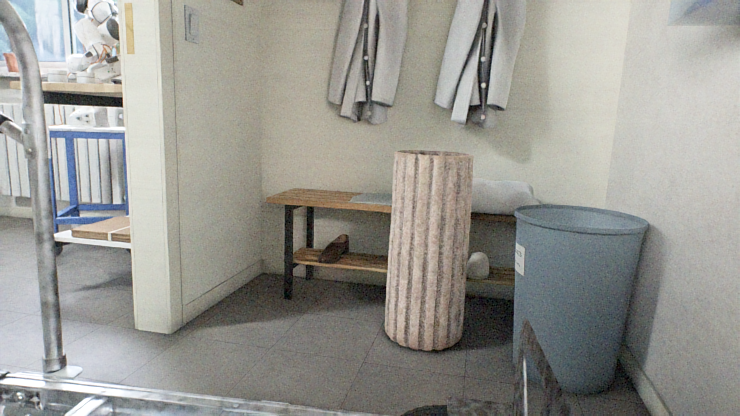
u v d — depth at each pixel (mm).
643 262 1560
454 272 1663
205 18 1841
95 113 2692
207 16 1852
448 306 1669
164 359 1576
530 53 2048
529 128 2099
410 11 2125
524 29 2038
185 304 1855
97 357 1574
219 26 1939
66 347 1632
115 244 1992
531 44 2041
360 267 2072
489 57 1974
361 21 2040
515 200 1821
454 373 1557
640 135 1688
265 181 2410
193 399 886
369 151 2270
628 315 1666
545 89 2059
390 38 2101
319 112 2291
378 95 2043
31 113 870
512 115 2105
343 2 2182
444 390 1456
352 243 2365
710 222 1138
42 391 902
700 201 1197
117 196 3186
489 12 1901
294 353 1647
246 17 2146
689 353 1193
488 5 1902
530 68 2058
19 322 1808
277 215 2427
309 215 2330
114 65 2233
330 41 2224
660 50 1561
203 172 1905
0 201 3541
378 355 1656
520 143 2117
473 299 2221
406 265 1656
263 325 1858
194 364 1551
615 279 1386
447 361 1634
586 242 1358
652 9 1673
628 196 1767
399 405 1371
